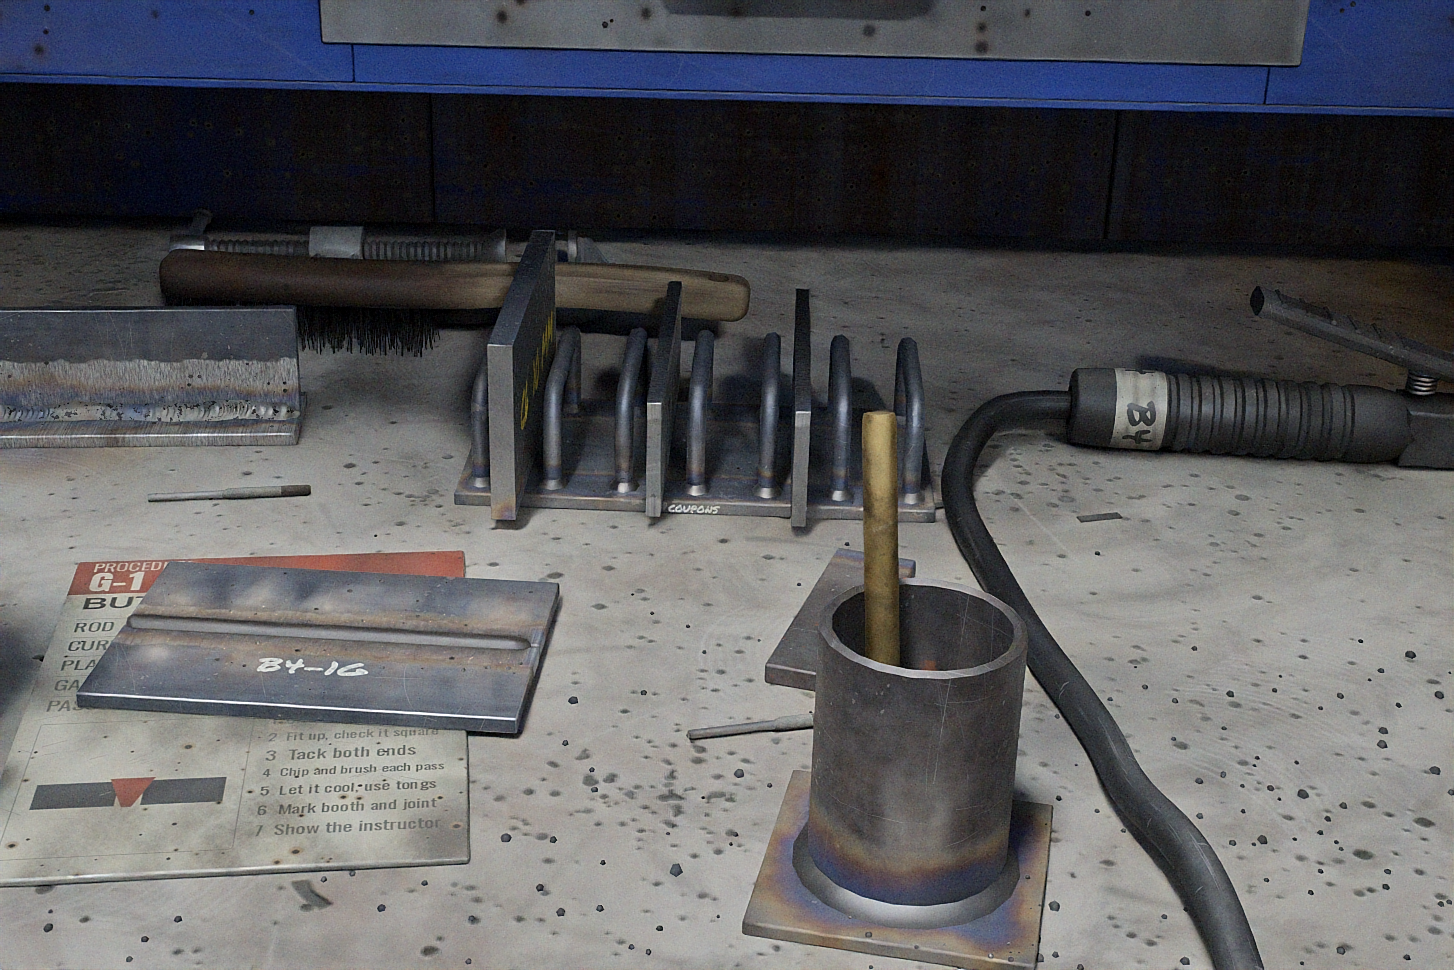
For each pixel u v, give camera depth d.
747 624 0.758
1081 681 0.699
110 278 1.097
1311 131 1.390
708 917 0.594
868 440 0.586
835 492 0.847
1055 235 1.422
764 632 0.753
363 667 0.704
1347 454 0.897
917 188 1.408
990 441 0.922
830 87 0.905
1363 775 0.673
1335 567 0.813
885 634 0.593
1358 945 0.590
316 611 0.741
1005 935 0.582
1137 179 1.405
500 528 0.828
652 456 0.816
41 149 1.400
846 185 1.408
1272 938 0.592
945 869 0.582
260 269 0.989
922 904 0.585
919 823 0.574
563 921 0.591
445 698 0.687
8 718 0.686
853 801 0.579
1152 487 0.880
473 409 0.840
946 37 0.893
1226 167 1.401
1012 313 1.080
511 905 0.597
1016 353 1.025
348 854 0.614
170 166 1.405
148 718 0.682
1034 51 0.895
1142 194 1.409
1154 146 1.395
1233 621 0.769
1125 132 1.391
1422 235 1.421
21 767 0.653
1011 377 0.995
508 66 0.902
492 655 0.713
